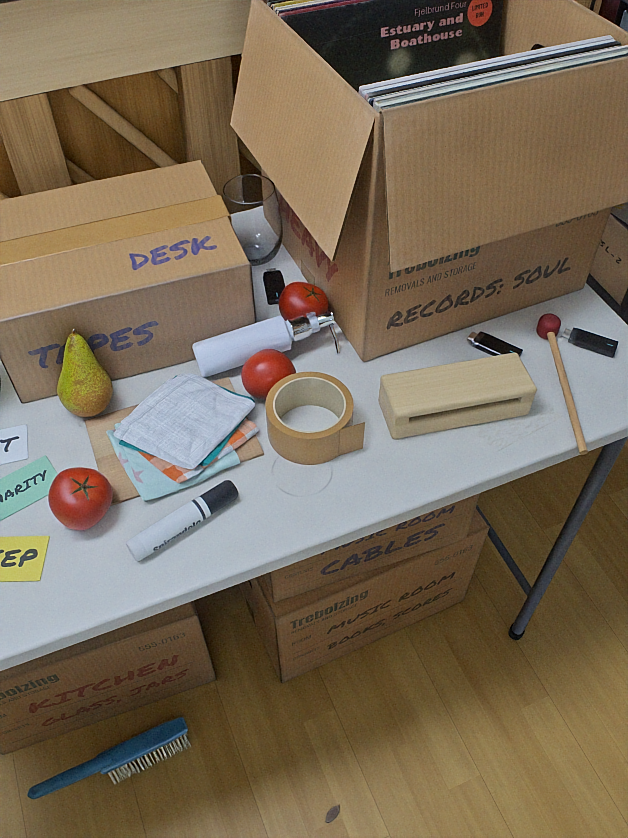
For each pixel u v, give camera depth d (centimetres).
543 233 88.3
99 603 71.2
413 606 139.6
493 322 96.5
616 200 83.6
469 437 84.2
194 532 76.3
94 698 126.2
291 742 132.6
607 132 77.8
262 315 97.4
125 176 95.1
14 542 75.3
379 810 125.2
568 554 157.0
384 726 134.3
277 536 76.0
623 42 79.7
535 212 79.7
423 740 132.7
